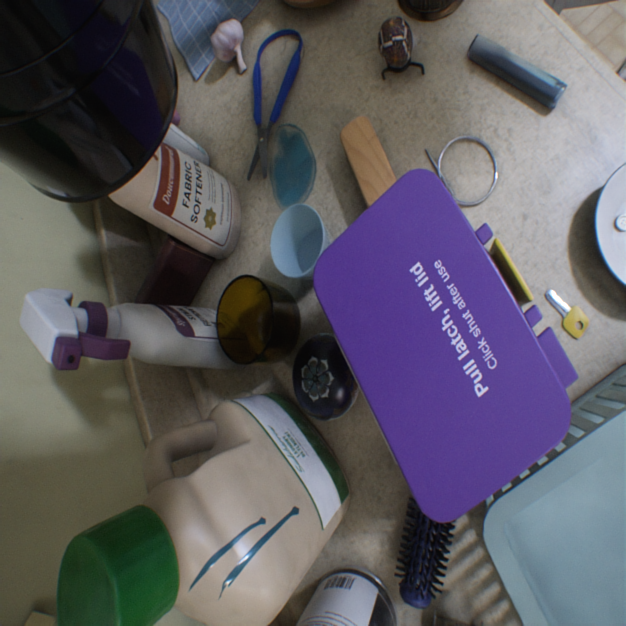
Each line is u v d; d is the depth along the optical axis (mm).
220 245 418
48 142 51
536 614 196
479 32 338
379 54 386
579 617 257
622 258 262
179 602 178
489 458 197
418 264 227
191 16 544
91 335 224
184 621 293
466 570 300
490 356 203
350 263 247
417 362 222
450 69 349
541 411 187
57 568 229
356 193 384
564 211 292
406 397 223
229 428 291
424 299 223
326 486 305
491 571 291
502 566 207
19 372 267
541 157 304
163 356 294
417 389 220
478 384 204
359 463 356
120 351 245
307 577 367
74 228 400
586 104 289
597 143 283
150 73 61
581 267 282
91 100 51
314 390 315
